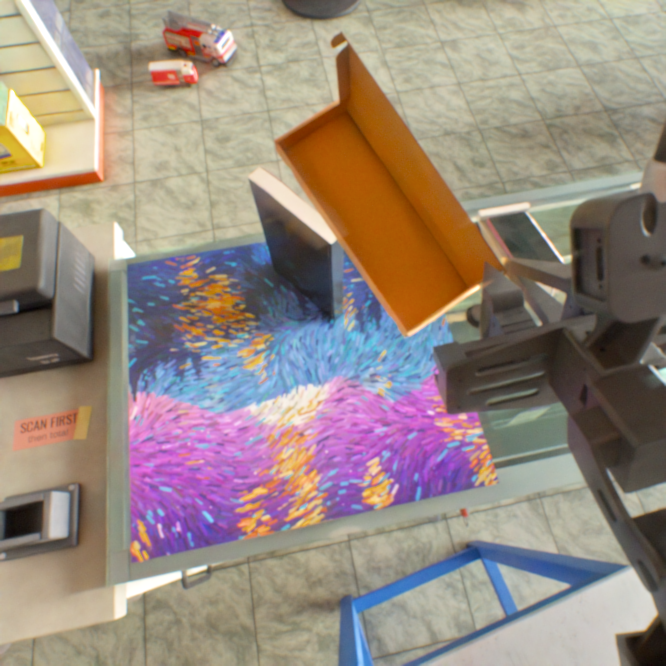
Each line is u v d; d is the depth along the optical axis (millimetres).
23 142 1793
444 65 2295
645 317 164
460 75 2266
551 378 243
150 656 1306
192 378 645
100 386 673
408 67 2290
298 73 2274
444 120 2144
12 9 1577
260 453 604
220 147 2079
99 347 698
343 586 1375
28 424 651
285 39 2377
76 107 1952
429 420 620
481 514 1454
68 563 580
